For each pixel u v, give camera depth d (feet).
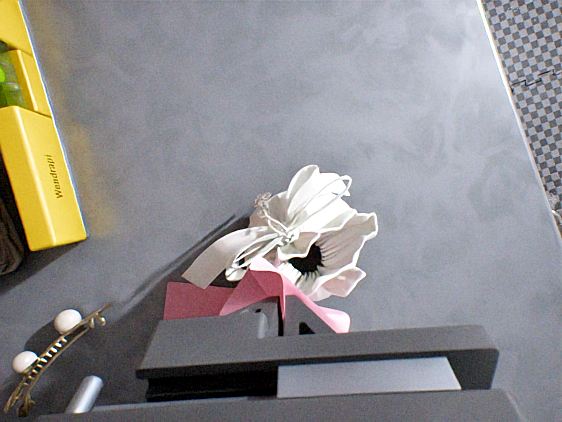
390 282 0.896
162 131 0.870
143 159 0.871
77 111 0.864
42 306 0.877
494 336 0.907
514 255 0.902
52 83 0.861
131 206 0.874
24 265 0.873
